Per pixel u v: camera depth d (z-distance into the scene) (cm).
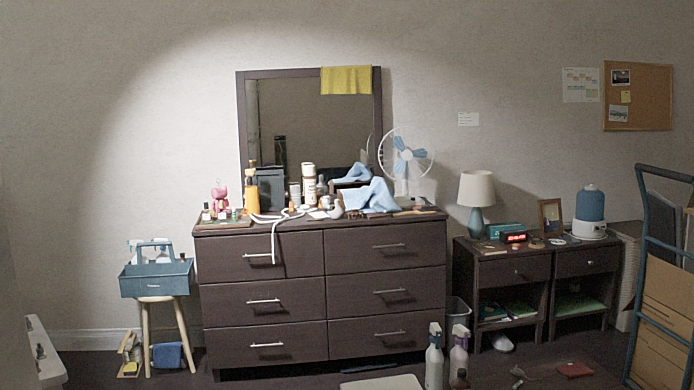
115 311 297.1
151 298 261.2
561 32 308.1
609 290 297.1
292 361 267.0
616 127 323.3
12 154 272.6
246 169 273.6
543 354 280.9
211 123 287.6
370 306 268.0
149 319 286.0
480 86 306.4
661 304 176.1
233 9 278.8
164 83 280.0
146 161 285.7
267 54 285.8
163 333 302.5
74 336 294.5
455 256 309.8
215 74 283.4
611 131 324.5
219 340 259.4
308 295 262.1
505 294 325.0
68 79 271.1
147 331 267.4
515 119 313.0
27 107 269.8
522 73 308.8
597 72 316.0
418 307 272.0
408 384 174.4
